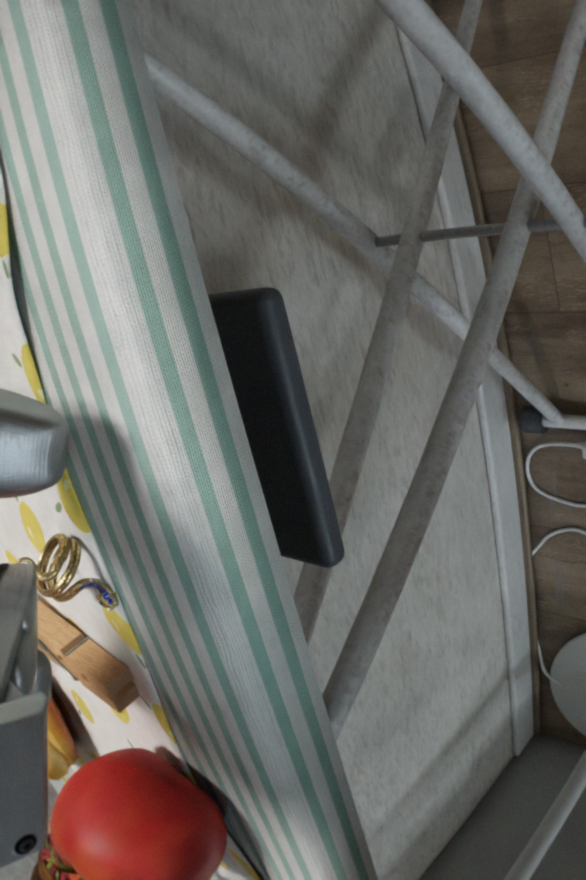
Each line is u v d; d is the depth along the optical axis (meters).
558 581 1.160
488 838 1.128
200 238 0.633
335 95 0.752
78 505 0.176
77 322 0.139
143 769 0.201
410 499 0.465
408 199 0.869
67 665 0.221
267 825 0.197
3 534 0.241
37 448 0.128
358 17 0.772
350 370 0.807
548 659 1.248
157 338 0.136
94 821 0.182
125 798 0.188
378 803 0.947
